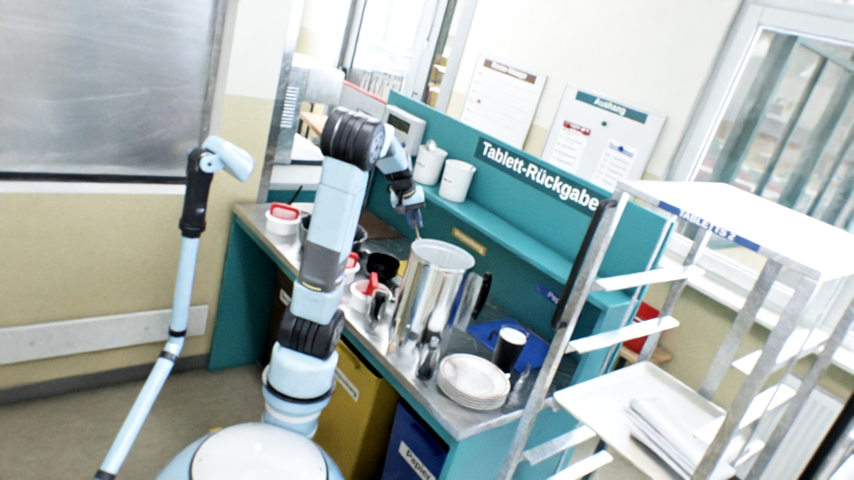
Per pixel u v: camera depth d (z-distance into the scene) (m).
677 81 3.129
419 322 1.715
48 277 2.155
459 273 1.670
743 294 2.978
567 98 3.628
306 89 2.827
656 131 3.211
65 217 2.100
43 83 1.990
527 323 2.145
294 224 2.310
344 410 2.282
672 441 1.292
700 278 3.054
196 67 2.272
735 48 2.943
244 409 2.582
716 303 3.020
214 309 2.661
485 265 2.289
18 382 2.259
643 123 3.265
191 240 1.171
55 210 2.069
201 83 2.310
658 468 1.285
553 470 2.001
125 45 2.090
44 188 2.054
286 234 2.304
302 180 2.807
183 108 2.310
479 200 2.300
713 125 3.061
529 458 1.461
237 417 2.526
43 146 2.072
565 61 3.646
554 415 1.803
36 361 2.266
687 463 1.252
